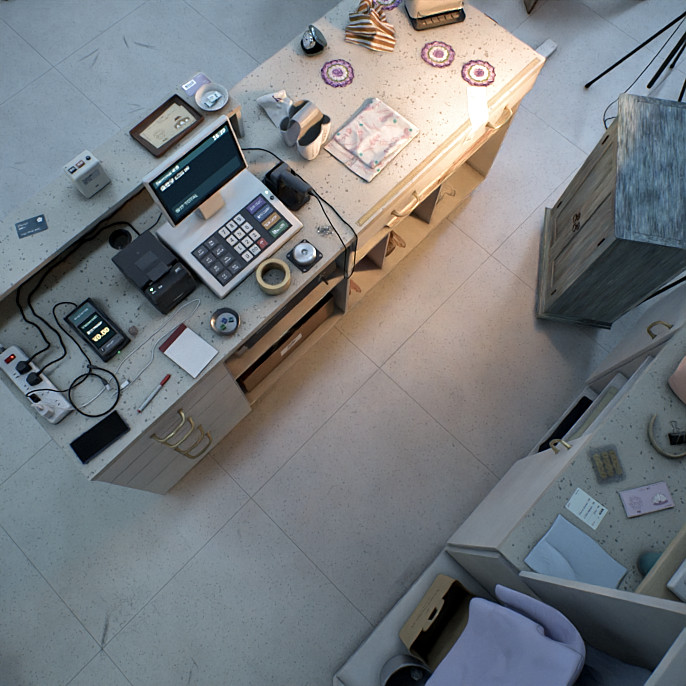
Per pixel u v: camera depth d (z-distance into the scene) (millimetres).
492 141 2730
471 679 1350
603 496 1723
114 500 2556
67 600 2430
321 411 2692
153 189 1634
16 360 1783
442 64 2193
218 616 2422
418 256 2942
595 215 2295
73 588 2445
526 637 1235
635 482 1737
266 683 2350
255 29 3365
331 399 2710
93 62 3273
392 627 2367
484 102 2145
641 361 2212
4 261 1734
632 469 1748
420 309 2855
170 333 1853
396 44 2221
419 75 2179
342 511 2559
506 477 2446
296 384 2729
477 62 2199
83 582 2452
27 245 1751
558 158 3135
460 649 1563
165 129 1880
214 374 1890
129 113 3173
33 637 2386
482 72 2184
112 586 2450
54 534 2508
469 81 2170
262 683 2350
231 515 2545
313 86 2155
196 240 1882
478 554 1920
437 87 2163
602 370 2514
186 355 1823
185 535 2517
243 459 2619
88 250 1936
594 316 2684
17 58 3272
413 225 2874
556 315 2734
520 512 1796
